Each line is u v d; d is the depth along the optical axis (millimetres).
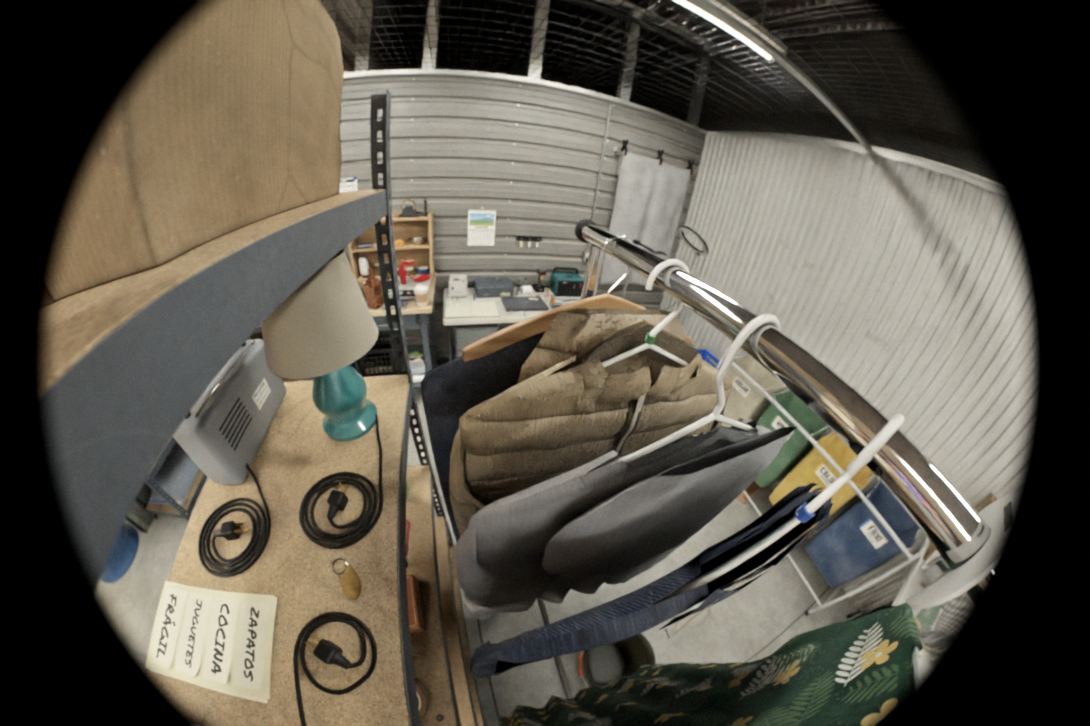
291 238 154
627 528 247
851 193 1082
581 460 444
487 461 392
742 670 287
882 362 1080
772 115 1478
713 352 2470
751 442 263
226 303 97
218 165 110
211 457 302
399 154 1708
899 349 970
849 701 76
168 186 76
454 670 653
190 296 73
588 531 238
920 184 672
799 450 1354
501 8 1616
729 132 1818
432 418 484
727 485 254
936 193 604
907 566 746
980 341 525
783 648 259
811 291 1511
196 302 77
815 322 1510
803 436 1316
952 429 667
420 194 1928
